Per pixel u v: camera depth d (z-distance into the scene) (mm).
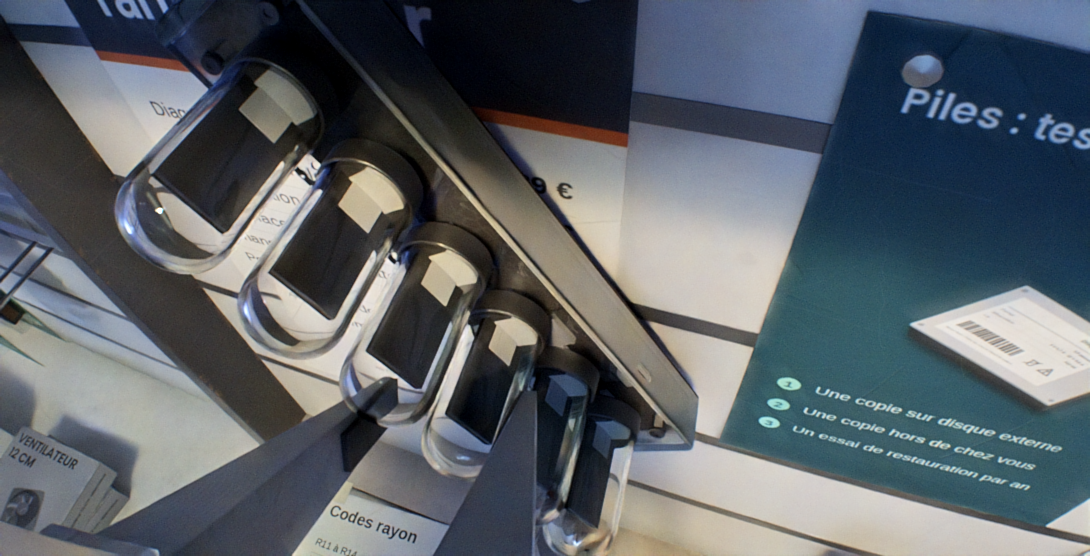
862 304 176
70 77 244
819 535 325
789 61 130
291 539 125
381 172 140
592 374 193
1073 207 125
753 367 222
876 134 133
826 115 136
